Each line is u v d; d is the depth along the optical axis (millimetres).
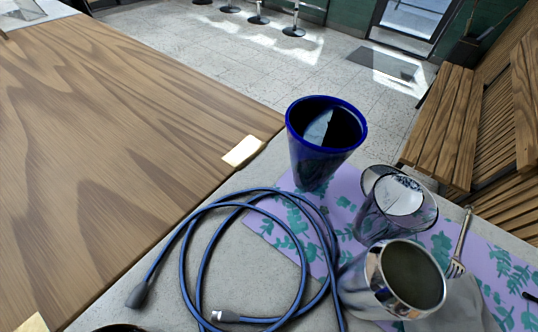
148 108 438
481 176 1115
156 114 428
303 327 232
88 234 276
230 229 294
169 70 532
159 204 310
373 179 352
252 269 265
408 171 1625
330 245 287
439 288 170
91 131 388
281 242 286
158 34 2796
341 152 213
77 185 319
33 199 300
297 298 239
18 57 529
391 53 2932
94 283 243
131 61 548
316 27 3325
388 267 242
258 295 248
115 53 568
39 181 318
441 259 285
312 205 316
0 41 576
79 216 290
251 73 2336
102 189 318
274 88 2187
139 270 255
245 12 3526
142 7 3385
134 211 300
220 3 3732
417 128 1230
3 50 547
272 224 300
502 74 1630
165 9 3386
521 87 1114
